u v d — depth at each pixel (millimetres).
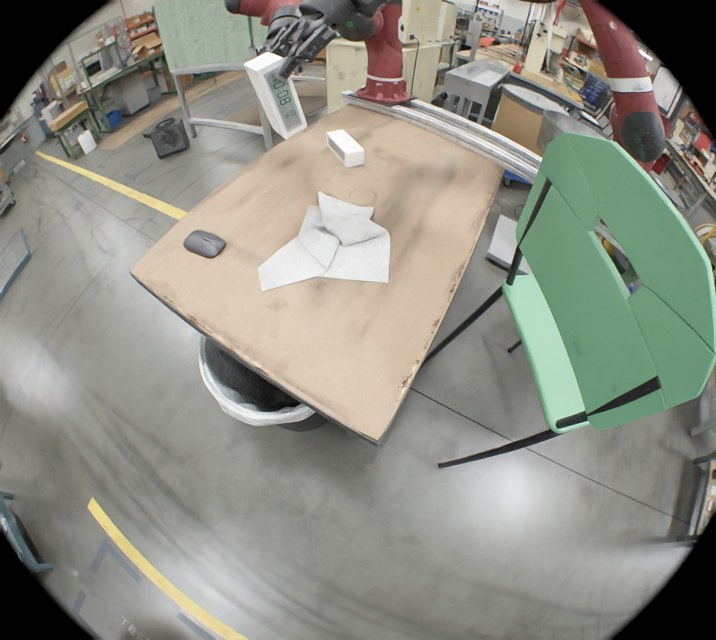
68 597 507
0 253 1640
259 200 648
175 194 1778
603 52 237
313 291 527
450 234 606
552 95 1602
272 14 349
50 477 840
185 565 787
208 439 1052
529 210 435
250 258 562
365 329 494
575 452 1027
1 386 1010
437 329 499
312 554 865
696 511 689
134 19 3073
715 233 1228
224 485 971
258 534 890
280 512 938
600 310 308
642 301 226
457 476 1012
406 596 781
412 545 886
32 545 589
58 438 951
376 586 805
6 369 1074
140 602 644
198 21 1049
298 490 983
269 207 635
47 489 802
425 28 1196
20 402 994
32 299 1351
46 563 569
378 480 1009
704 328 135
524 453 1043
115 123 2843
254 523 910
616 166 211
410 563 851
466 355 1252
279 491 977
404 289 534
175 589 720
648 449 983
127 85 2475
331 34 261
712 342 125
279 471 1013
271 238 587
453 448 1065
